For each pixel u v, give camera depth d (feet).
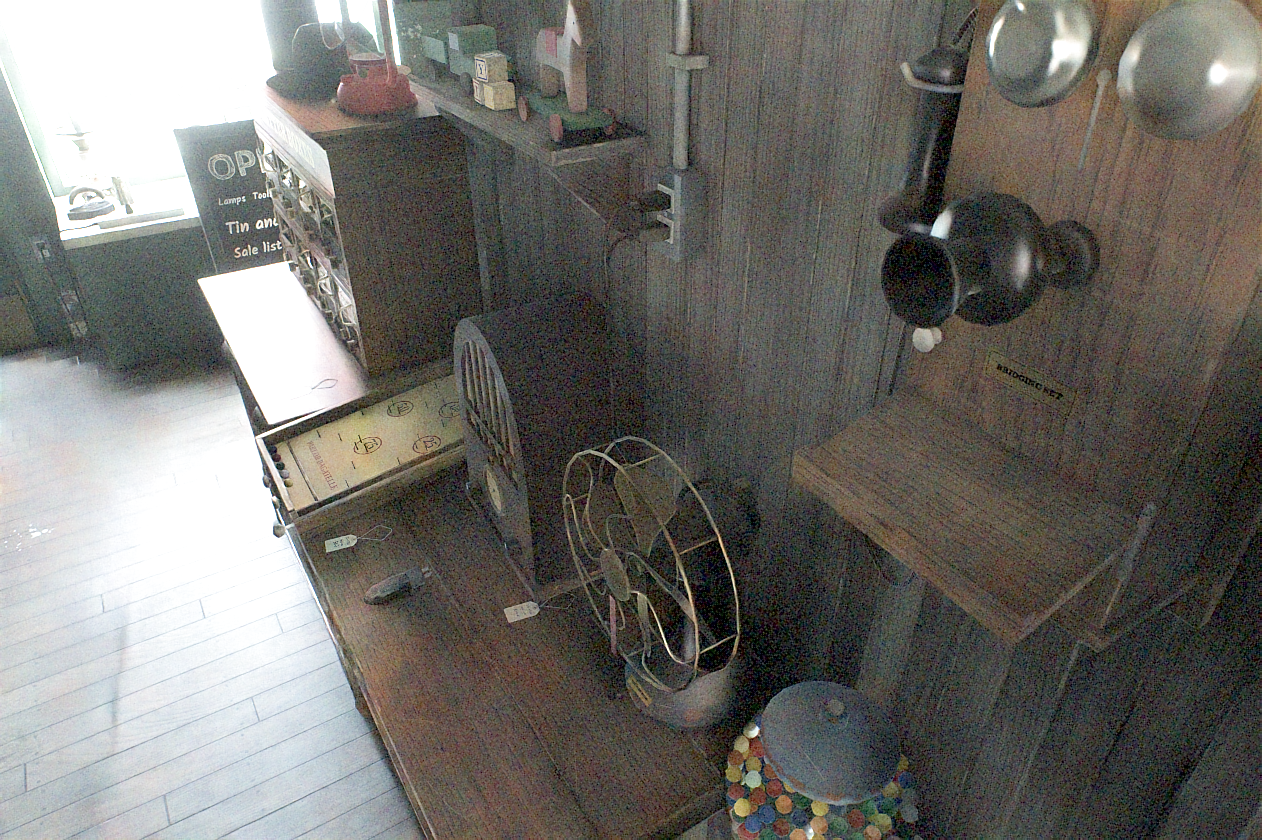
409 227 5.436
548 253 4.881
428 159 5.296
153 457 9.547
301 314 6.640
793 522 3.582
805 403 3.273
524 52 4.393
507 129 3.705
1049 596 1.670
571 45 3.362
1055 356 1.792
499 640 3.994
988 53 1.614
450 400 5.426
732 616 4.294
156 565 8.061
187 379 11.009
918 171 2.172
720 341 3.647
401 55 12.573
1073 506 1.801
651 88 3.525
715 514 3.238
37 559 8.140
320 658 7.099
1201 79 1.313
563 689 3.753
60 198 11.448
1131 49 1.405
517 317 3.918
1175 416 1.612
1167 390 1.610
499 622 4.089
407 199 5.343
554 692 3.740
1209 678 2.189
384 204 5.279
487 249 5.383
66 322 11.782
